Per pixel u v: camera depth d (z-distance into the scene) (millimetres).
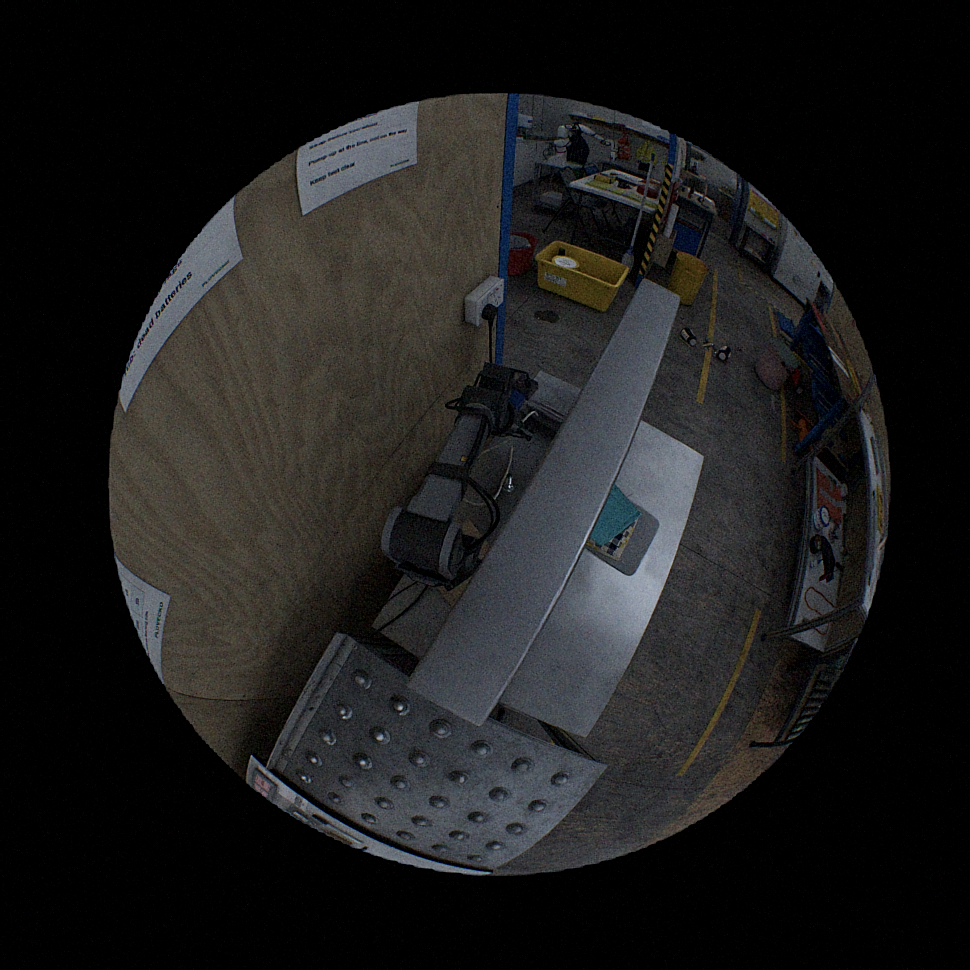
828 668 983
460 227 567
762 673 1329
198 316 224
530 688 726
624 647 766
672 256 2899
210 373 287
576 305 2340
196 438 305
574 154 3400
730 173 2864
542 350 2126
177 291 162
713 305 2553
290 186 210
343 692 595
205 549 377
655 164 2927
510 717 1313
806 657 1266
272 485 488
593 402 475
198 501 341
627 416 469
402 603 798
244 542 465
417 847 403
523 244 2307
